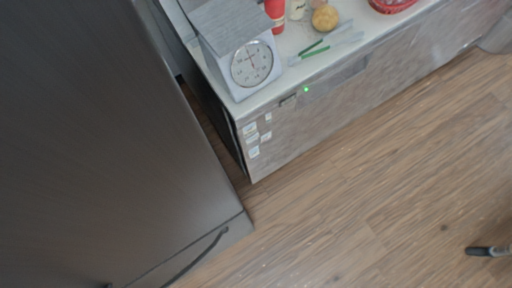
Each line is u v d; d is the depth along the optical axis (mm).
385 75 1366
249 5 781
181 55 1222
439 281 1514
